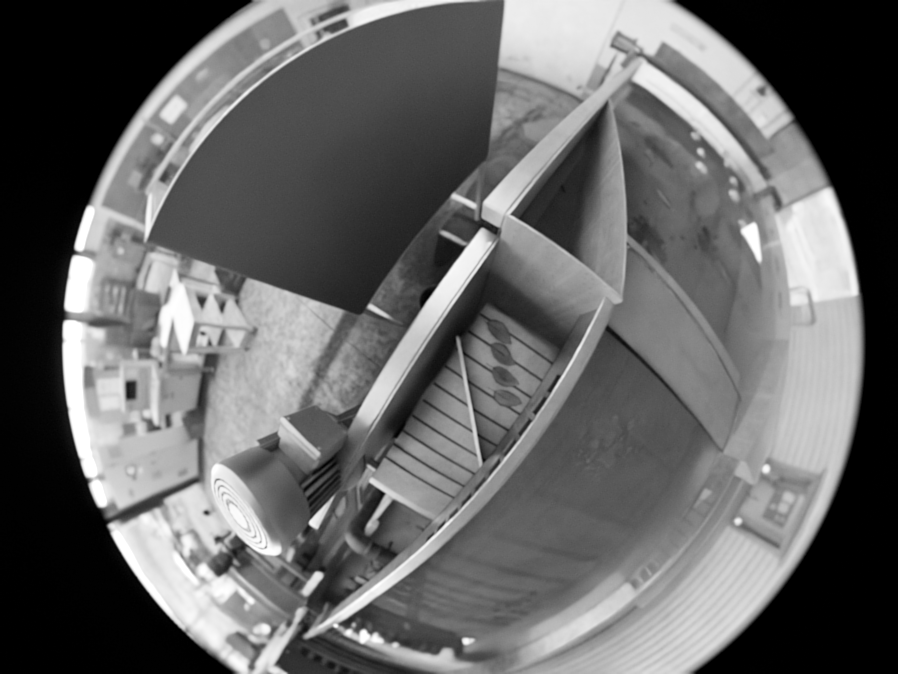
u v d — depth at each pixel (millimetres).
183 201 111
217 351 1331
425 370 508
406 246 1026
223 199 187
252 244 313
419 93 371
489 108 664
